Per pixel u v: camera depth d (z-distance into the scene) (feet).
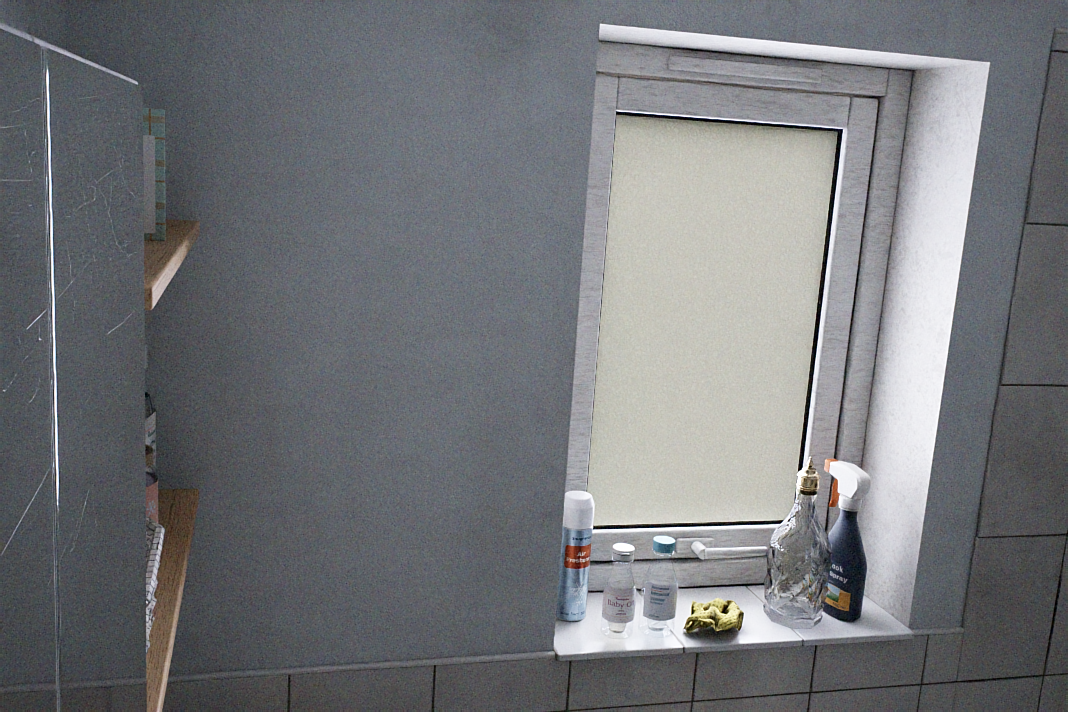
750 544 5.961
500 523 4.849
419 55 4.333
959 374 5.313
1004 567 5.598
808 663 5.407
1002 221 5.194
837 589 5.561
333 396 4.532
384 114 4.346
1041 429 5.474
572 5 4.447
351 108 4.308
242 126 4.217
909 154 5.603
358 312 4.485
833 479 6.017
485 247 4.567
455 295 4.577
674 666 5.208
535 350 4.720
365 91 4.308
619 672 5.136
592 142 5.254
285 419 4.500
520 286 4.642
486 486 4.794
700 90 5.341
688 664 5.226
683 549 5.821
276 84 4.217
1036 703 5.845
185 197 4.217
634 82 5.246
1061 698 5.884
